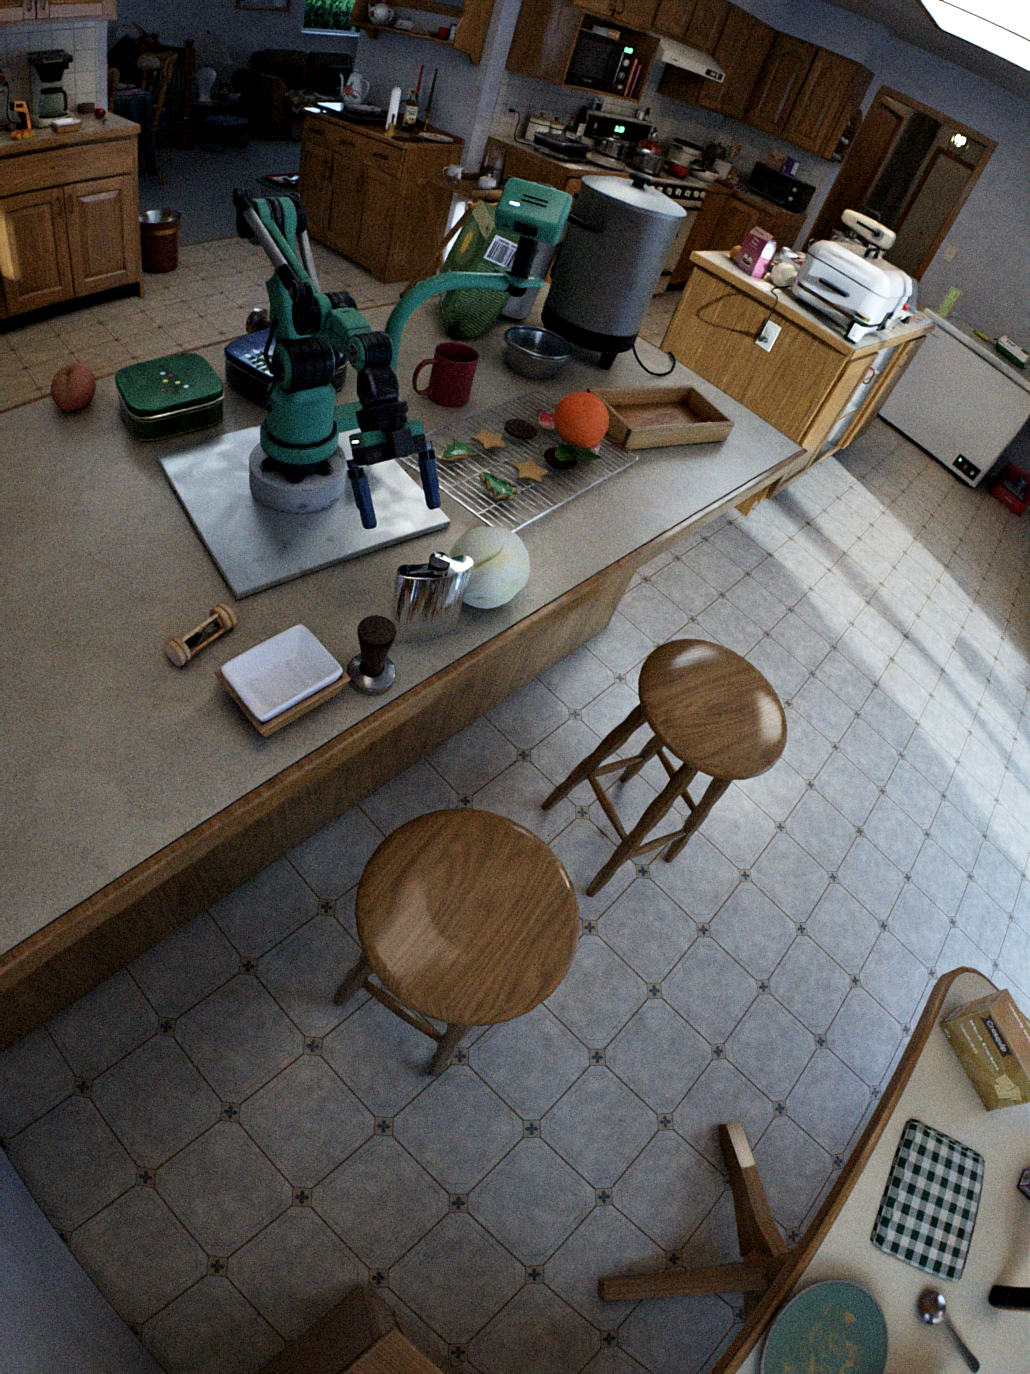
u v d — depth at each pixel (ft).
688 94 11.542
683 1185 4.226
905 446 13.554
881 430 13.664
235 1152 3.723
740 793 6.560
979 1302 2.011
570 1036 4.782
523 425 3.887
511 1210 3.911
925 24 8.071
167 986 4.257
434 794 5.758
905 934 5.994
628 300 4.292
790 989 5.397
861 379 8.555
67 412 3.183
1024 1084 2.427
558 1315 3.502
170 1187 3.458
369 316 4.516
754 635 8.050
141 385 3.119
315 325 2.277
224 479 3.072
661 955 5.351
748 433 4.808
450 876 3.232
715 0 9.478
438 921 3.082
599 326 4.435
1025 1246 2.192
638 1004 5.052
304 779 2.390
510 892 3.256
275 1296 3.212
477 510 3.429
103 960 3.911
